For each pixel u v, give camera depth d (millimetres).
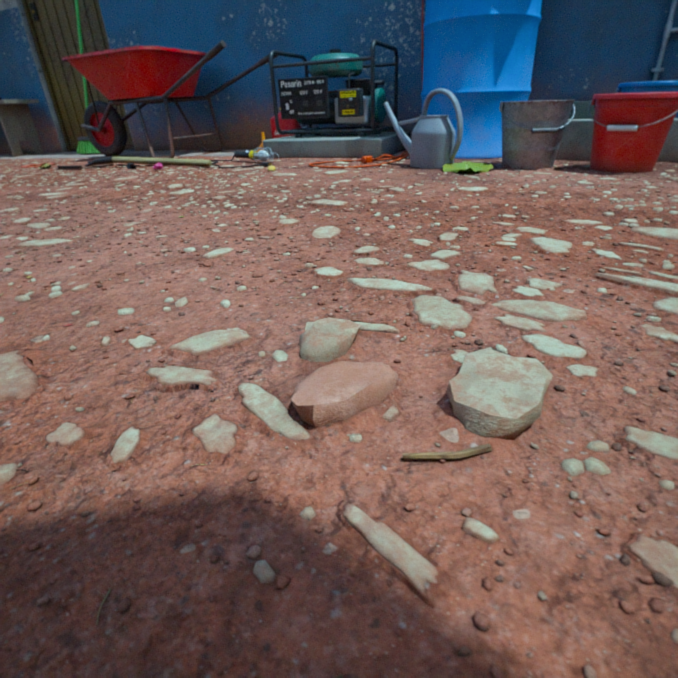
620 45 2048
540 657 209
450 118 1997
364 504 297
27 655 217
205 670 209
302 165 2091
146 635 224
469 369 401
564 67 2174
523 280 650
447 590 240
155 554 267
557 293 602
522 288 613
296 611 234
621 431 348
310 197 1306
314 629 225
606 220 966
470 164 1743
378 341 501
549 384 412
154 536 279
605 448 333
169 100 2876
